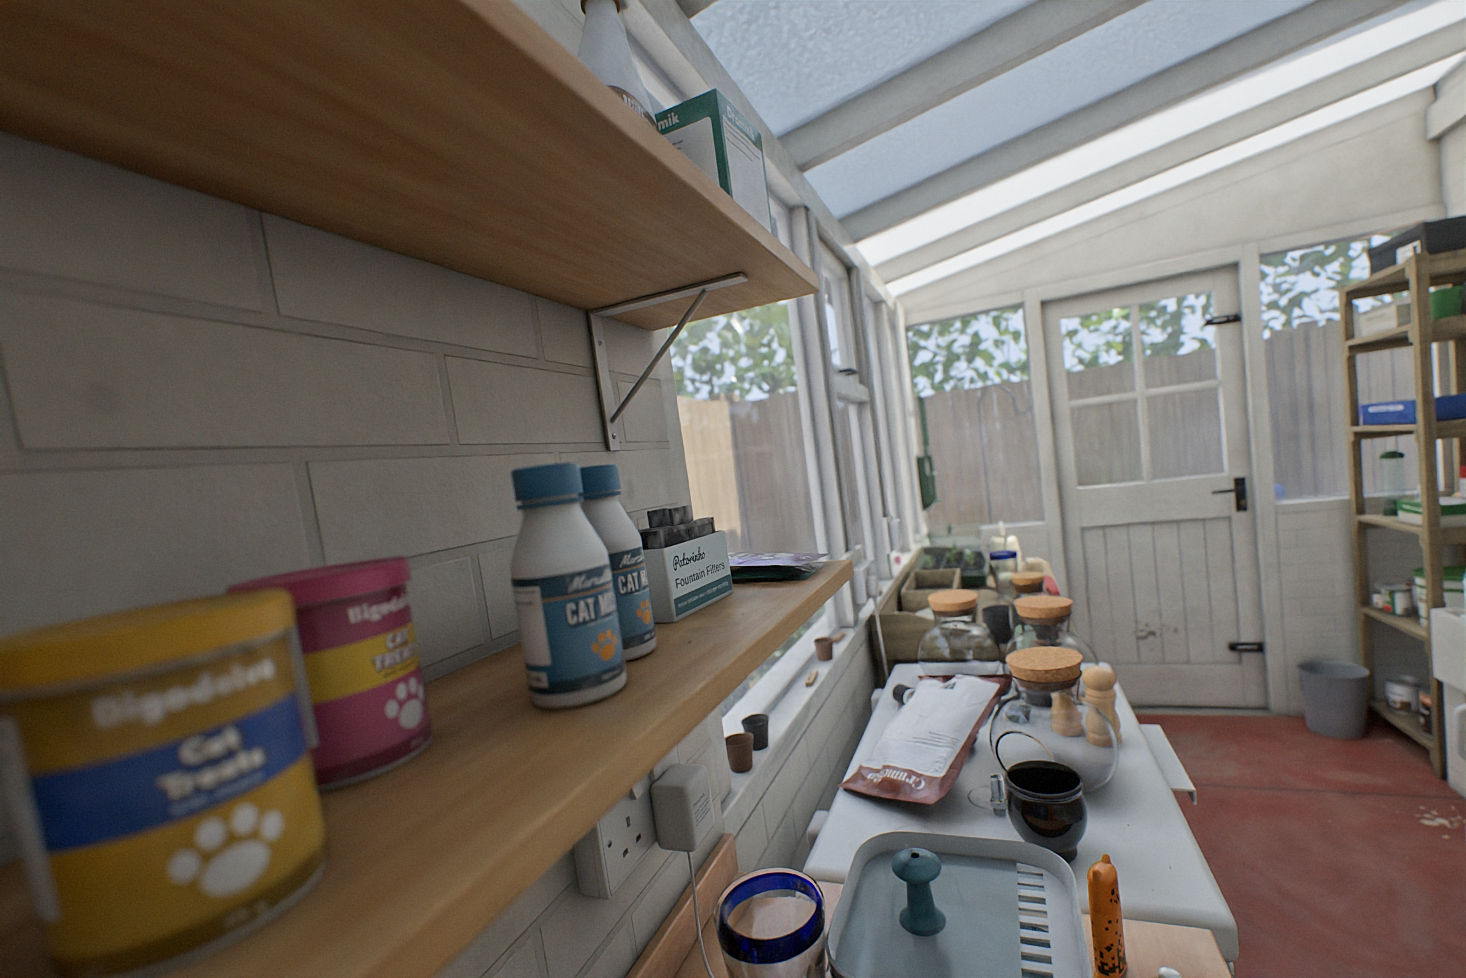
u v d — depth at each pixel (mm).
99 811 160
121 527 284
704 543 548
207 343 322
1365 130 2472
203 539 312
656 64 941
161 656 164
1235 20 1560
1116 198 2655
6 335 256
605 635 337
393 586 291
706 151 572
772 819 951
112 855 161
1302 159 2549
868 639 1678
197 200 323
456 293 477
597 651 332
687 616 513
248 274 343
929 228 2373
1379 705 2545
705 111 568
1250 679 2836
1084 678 1045
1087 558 3023
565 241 446
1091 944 611
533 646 328
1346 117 2482
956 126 1680
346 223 376
